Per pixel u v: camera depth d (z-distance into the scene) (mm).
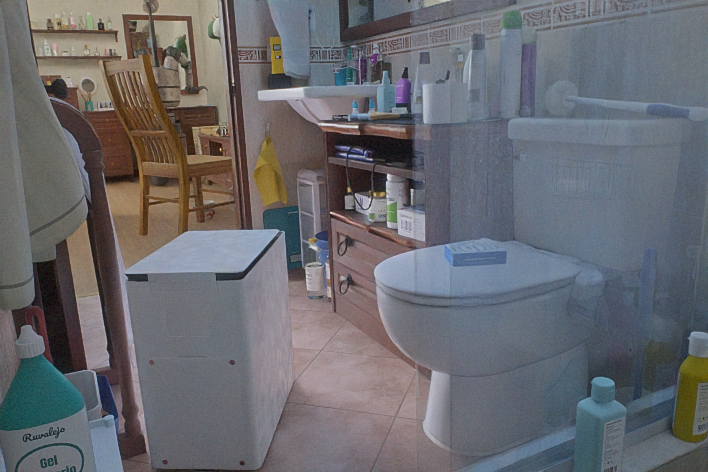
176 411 1244
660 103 1273
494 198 1621
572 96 1450
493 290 1133
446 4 1953
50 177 808
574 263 1312
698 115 1203
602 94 1488
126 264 2987
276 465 1297
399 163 1717
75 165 834
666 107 1254
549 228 1462
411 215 1633
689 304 1359
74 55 6050
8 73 678
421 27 2145
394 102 1847
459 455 1308
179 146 3242
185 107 6241
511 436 1330
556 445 945
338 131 1947
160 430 1259
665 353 1434
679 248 1361
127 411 1321
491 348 1173
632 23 1385
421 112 1691
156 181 5720
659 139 1207
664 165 1250
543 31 1631
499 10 1773
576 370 1388
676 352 1407
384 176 2011
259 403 1266
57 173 813
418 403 1534
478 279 1177
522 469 895
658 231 1292
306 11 2561
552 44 1609
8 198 689
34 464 641
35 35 5916
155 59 5666
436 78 2108
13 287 704
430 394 1385
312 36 2683
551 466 886
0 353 1080
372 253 1863
